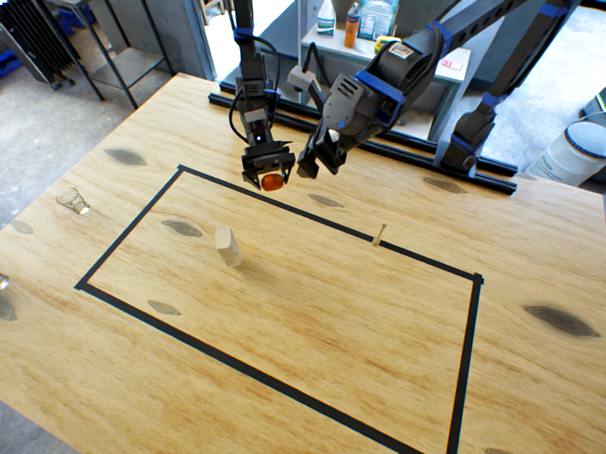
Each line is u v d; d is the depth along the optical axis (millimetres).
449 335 723
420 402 649
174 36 2382
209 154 1030
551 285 792
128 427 621
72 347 701
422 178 982
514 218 903
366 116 426
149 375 672
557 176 1905
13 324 728
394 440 613
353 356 696
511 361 694
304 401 648
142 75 2366
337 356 696
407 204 926
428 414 638
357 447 607
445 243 855
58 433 615
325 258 827
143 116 1131
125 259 821
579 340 719
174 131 1089
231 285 784
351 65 1979
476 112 792
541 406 647
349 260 825
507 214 910
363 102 391
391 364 688
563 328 734
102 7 2440
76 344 705
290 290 779
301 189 954
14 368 677
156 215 897
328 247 845
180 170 991
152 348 702
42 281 786
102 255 826
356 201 931
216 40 3045
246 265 814
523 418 635
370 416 635
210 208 912
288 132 1092
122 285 782
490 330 730
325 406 643
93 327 725
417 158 988
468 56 1600
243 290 777
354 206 921
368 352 701
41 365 681
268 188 618
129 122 1113
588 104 2435
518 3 468
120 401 645
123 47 2721
